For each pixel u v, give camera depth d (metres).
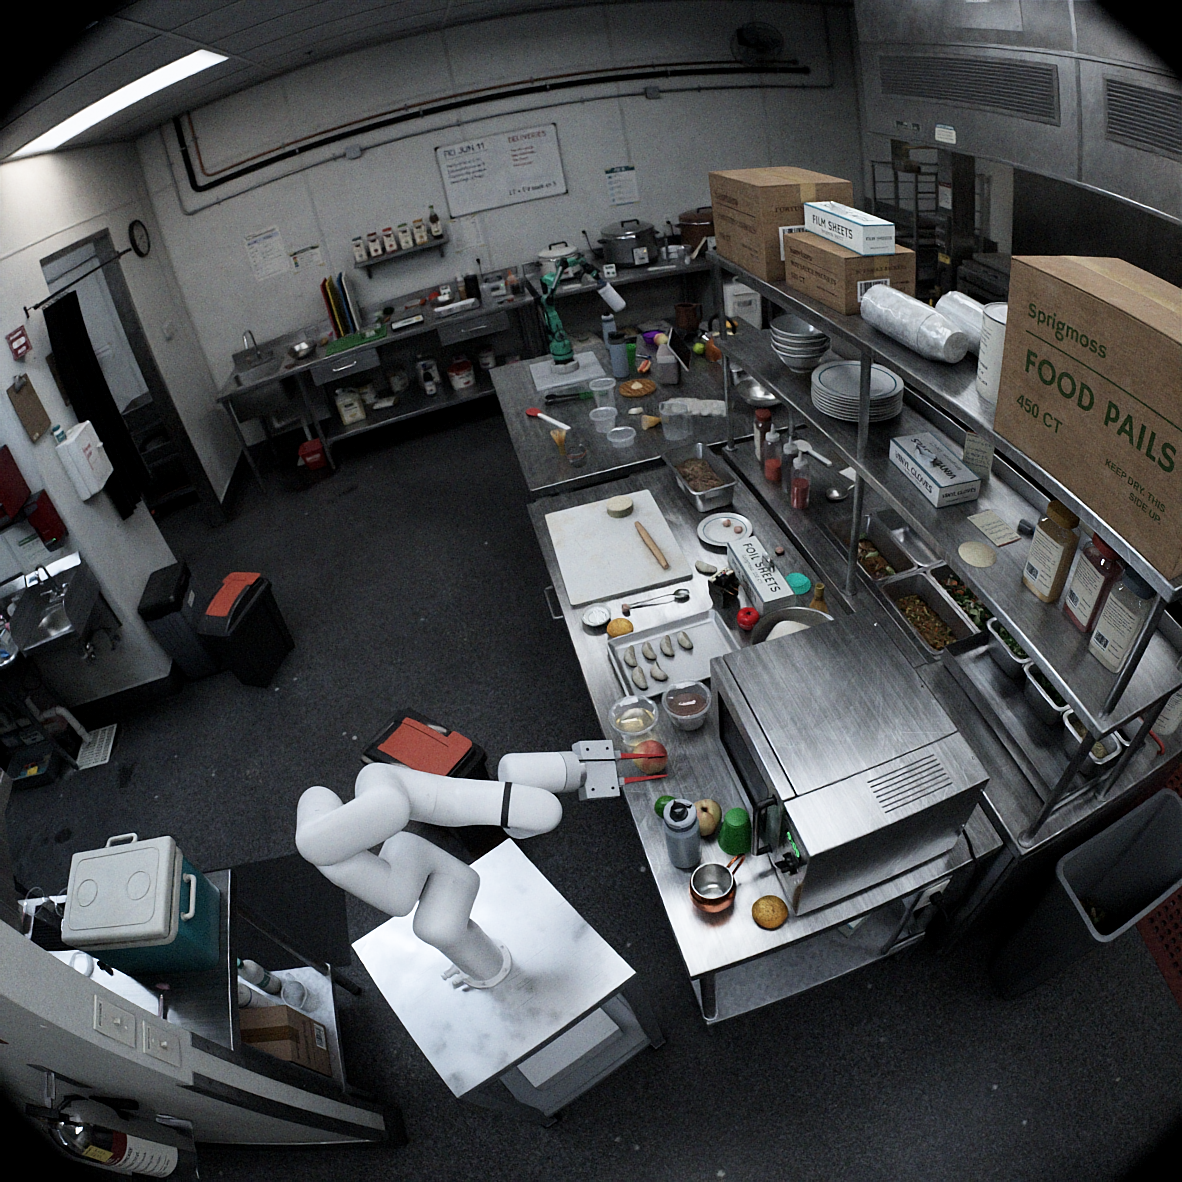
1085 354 0.815
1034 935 1.525
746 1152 1.571
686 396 3.154
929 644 1.879
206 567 4.333
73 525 2.639
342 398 5.039
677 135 4.613
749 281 1.914
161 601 3.081
